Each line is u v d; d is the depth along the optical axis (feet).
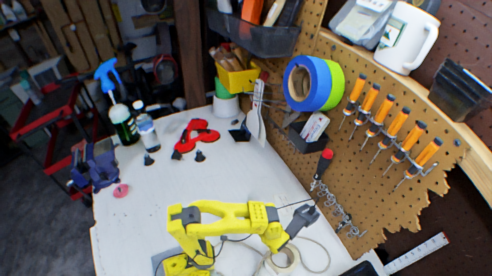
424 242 1.548
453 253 1.322
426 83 0.893
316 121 1.455
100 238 1.656
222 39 2.757
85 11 2.941
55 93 2.668
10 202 4.162
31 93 2.206
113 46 4.577
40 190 4.554
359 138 1.263
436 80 0.655
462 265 1.278
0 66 2.462
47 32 2.801
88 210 4.665
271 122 2.041
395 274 2.409
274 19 1.025
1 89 2.557
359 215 1.652
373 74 0.888
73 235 4.344
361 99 1.066
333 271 1.928
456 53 0.628
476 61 0.572
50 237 4.169
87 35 3.677
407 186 1.123
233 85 1.788
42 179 4.699
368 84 0.959
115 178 1.841
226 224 1.031
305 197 2.176
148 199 1.881
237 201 2.024
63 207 4.539
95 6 2.990
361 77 0.897
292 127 1.487
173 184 1.985
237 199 2.033
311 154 1.823
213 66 4.161
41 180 4.679
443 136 0.768
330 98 1.126
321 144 1.533
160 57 1.634
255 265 1.827
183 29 1.408
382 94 0.926
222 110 2.377
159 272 1.630
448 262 1.392
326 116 1.409
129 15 3.345
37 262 3.857
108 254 1.623
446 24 0.558
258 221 1.081
